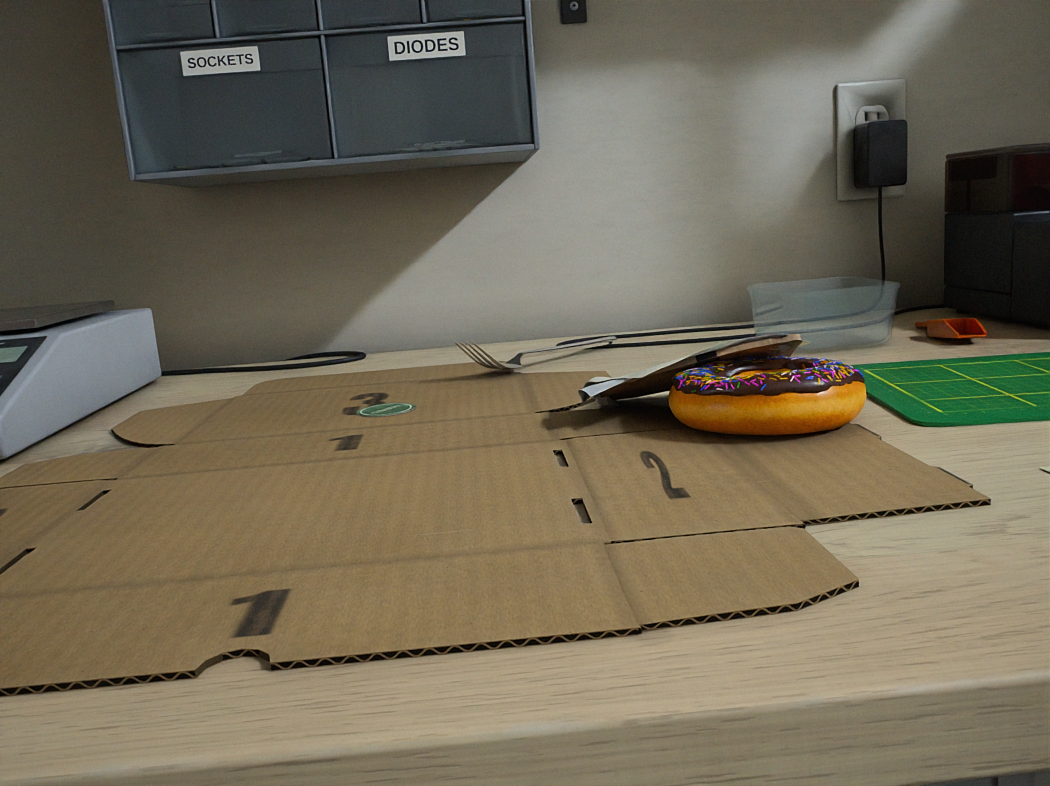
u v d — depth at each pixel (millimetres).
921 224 923
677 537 338
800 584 289
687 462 433
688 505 372
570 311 920
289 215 886
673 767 230
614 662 255
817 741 231
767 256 920
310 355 903
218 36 702
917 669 238
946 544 319
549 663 257
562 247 907
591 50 872
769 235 916
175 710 247
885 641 254
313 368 837
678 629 271
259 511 409
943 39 888
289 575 330
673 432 491
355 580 321
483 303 913
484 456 472
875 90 890
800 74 887
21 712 252
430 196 890
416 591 307
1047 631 252
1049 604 268
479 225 898
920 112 901
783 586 288
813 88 891
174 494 447
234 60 706
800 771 233
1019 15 888
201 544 371
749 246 917
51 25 840
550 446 482
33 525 414
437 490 420
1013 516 340
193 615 302
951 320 739
